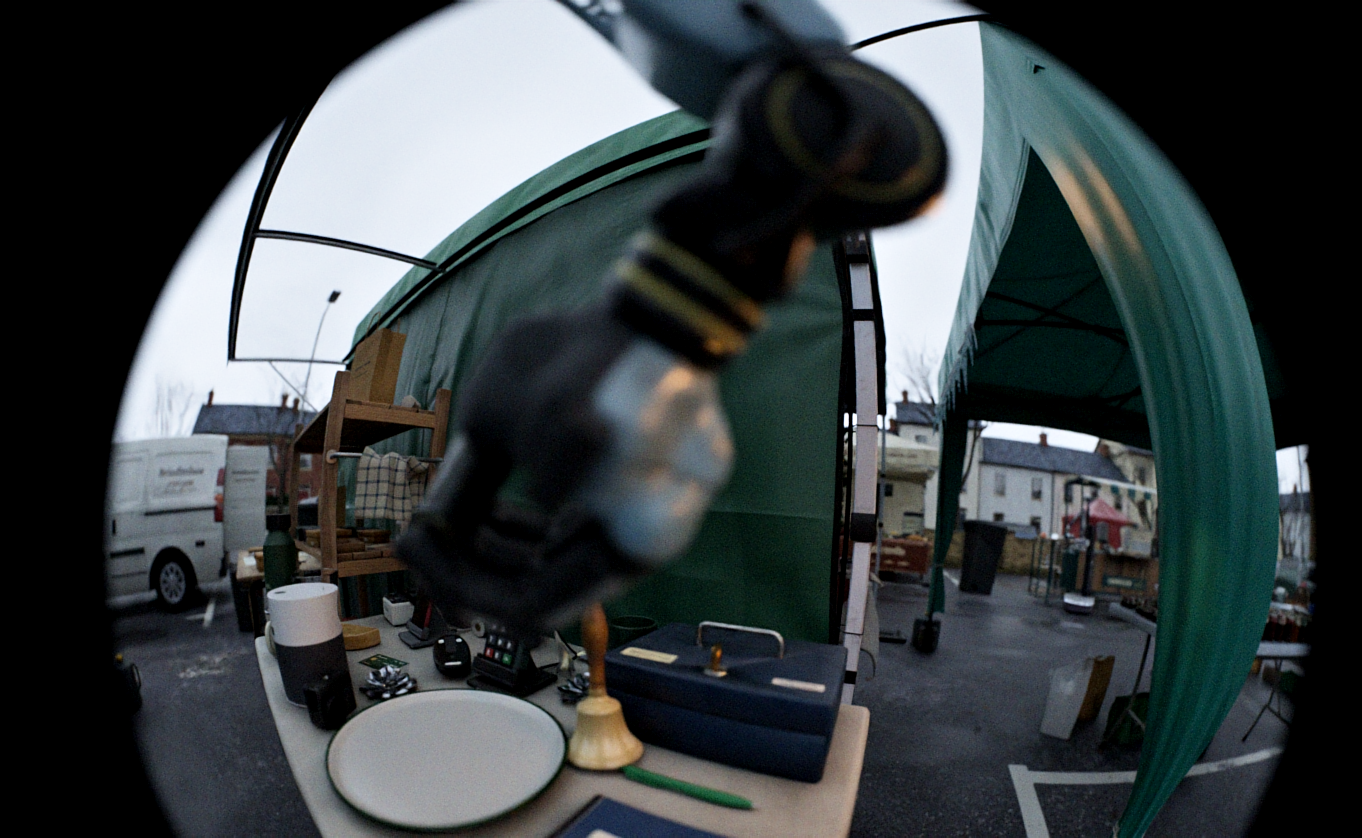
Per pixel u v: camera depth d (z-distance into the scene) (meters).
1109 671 1.490
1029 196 0.707
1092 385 2.029
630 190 0.787
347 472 1.626
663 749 0.405
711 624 0.480
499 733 0.376
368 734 0.302
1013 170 0.470
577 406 0.106
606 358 0.115
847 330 0.625
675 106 0.096
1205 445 0.184
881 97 0.056
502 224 0.923
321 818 0.171
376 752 0.279
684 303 0.113
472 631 0.723
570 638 0.912
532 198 0.928
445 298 1.145
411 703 0.390
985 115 0.414
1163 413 0.262
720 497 0.743
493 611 0.165
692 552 0.776
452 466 0.155
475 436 0.125
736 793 0.334
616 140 0.772
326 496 0.609
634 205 0.774
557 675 0.573
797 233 0.098
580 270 0.860
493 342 0.126
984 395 2.673
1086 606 4.053
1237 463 0.141
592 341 0.117
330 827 0.167
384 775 0.252
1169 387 0.238
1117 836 0.238
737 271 0.110
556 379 0.112
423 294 1.243
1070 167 0.232
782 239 0.099
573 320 0.124
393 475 0.715
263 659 0.366
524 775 0.313
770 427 0.697
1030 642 3.065
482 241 0.994
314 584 0.378
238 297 0.504
